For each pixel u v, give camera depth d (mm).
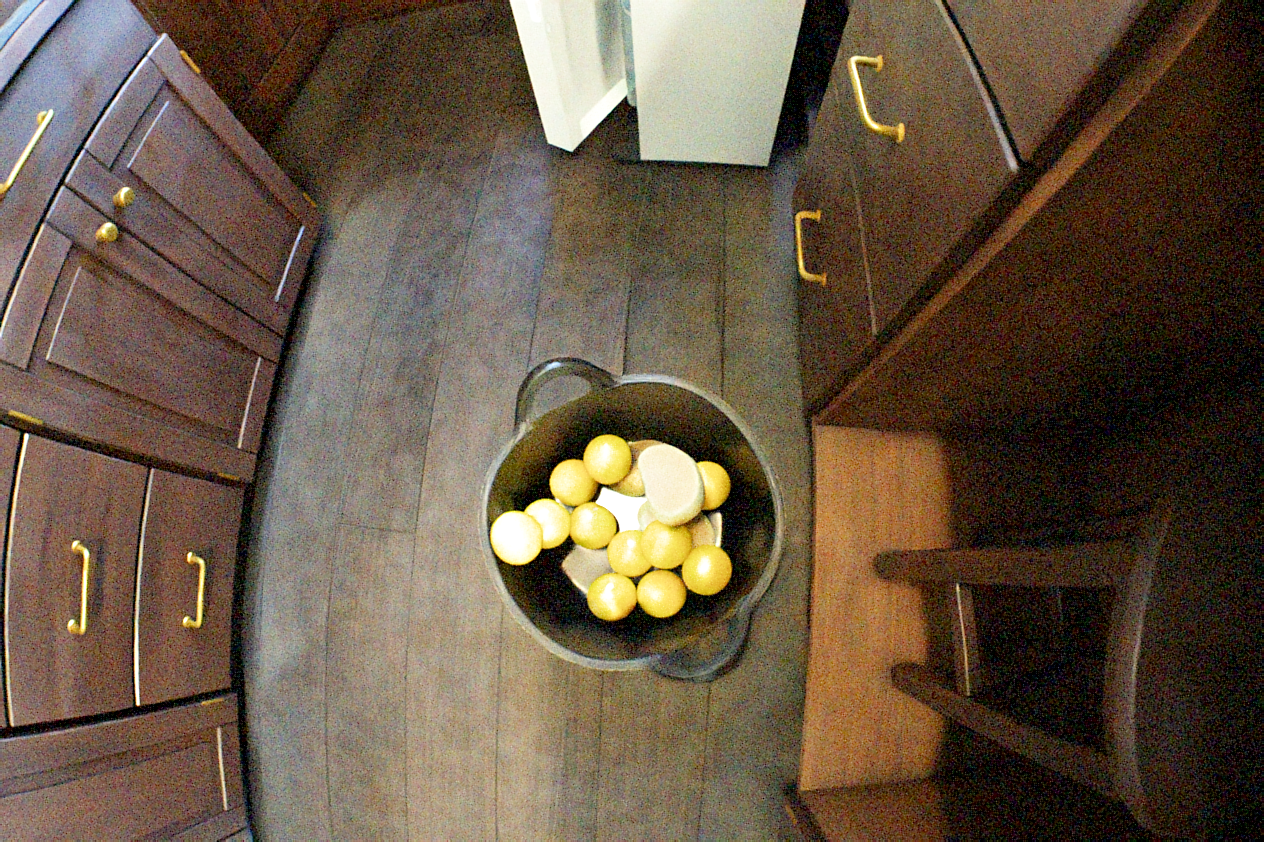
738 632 621
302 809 683
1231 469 229
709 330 918
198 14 707
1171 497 231
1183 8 106
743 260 955
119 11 311
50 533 356
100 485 446
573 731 743
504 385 898
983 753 631
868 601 706
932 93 330
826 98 627
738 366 899
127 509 493
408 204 1014
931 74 326
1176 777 178
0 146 221
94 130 354
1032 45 199
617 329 921
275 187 756
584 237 975
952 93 299
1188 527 221
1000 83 239
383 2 1177
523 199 1005
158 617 529
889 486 750
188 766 516
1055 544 344
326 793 697
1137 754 187
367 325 937
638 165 1022
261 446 868
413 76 1142
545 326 925
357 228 1003
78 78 297
